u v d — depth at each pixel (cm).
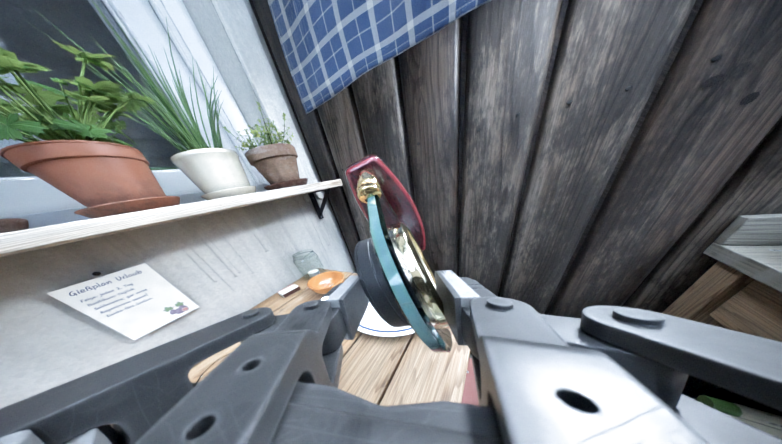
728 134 23.0
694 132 23.9
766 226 24.6
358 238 69.4
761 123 21.7
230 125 47.1
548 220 37.1
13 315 24.1
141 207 25.5
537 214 37.5
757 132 22.2
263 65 43.2
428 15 23.2
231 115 47.1
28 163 20.1
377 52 27.5
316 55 31.4
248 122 49.8
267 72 44.0
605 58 23.7
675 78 22.7
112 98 23.8
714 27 19.9
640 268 35.0
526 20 24.8
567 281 43.3
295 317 5.2
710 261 30.1
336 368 5.1
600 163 29.4
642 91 24.1
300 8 28.5
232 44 38.7
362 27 26.6
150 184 26.9
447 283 6.6
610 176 30.1
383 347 28.9
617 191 30.7
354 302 7.5
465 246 49.7
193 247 37.9
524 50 26.3
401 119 39.2
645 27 21.4
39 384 26.2
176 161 30.9
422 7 22.9
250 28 40.2
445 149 38.3
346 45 28.7
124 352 32.1
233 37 38.0
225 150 32.2
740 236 26.0
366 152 48.3
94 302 28.2
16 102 18.9
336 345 5.8
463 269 54.6
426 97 34.5
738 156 23.7
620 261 35.6
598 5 21.9
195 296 39.1
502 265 48.3
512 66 27.6
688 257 31.2
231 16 37.4
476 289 6.5
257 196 34.4
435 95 33.8
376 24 25.9
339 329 6.1
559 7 23.5
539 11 24.0
